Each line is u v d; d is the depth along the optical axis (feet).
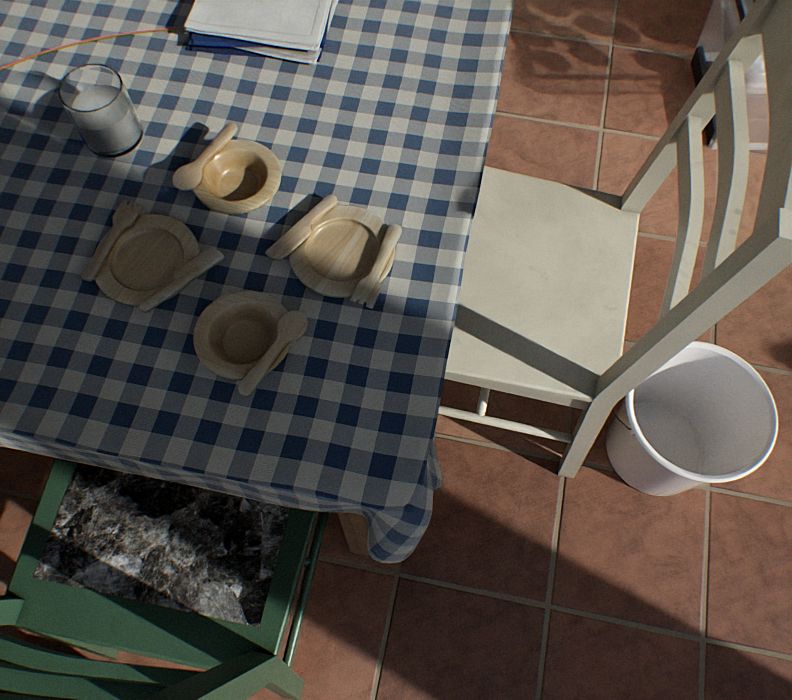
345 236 3.051
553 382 3.851
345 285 2.931
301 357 2.848
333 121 3.314
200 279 2.985
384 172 3.202
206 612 3.385
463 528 5.022
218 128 3.296
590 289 4.074
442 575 4.897
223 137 3.126
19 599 3.359
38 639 4.730
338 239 3.045
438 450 5.241
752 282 2.564
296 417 2.749
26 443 2.950
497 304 4.035
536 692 4.620
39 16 3.567
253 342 2.849
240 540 3.517
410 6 3.602
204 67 3.440
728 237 2.827
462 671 4.661
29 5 3.597
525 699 4.598
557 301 4.043
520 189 4.342
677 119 3.654
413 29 3.541
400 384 2.796
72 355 2.848
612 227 4.238
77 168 3.205
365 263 2.999
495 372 3.873
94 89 3.151
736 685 4.637
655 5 7.011
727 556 4.953
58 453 3.007
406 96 3.373
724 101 3.185
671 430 5.295
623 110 6.492
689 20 6.933
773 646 4.727
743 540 4.996
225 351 2.829
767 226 2.406
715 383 4.873
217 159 3.123
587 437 4.348
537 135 6.384
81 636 3.345
